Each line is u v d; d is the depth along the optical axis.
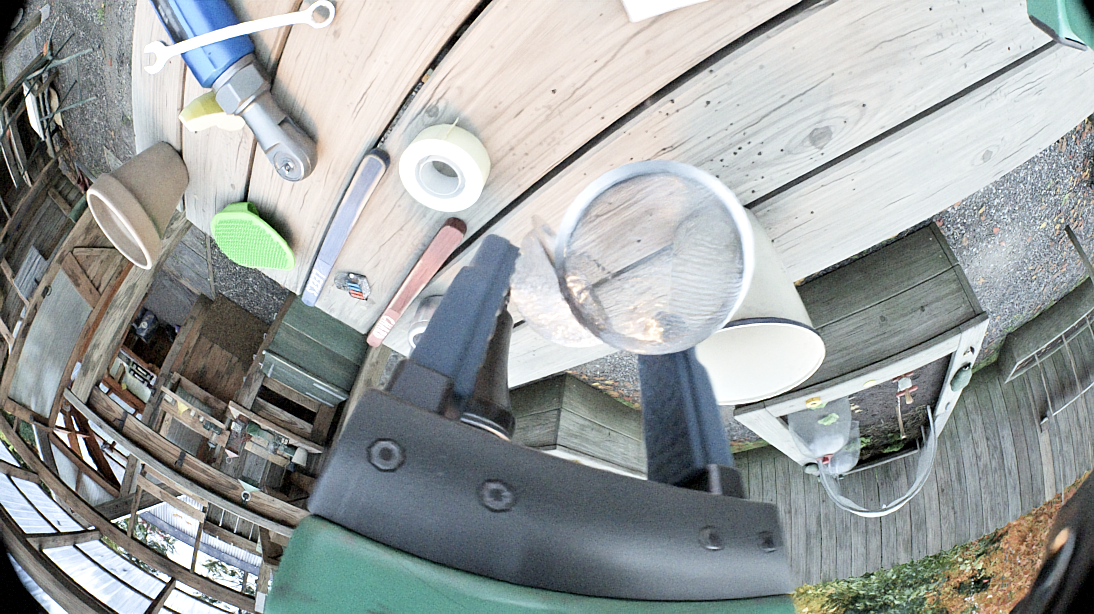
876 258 1.151
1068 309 0.775
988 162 0.130
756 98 0.166
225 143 0.220
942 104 0.126
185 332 2.134
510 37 0.162
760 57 0.148
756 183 0.209
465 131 0.209
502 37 0.163
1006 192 0.702
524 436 2.272
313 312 1.443
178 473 0.726
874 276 1.132
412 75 0.182
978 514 1.171
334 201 0.268
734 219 0.081
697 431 0.078
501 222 0.271
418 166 0.221
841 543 2.100
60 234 1.077
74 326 1.133
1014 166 0.117
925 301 0.912
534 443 2.169
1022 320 1.190
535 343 0.401
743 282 0.082
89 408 0.504
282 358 1.265
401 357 2.502
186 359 1.960
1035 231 0.719
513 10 0.150
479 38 0.164
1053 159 0.426
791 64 0.145
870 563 1.777
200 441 1.953
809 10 0.120
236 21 0.130
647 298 0.315
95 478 0.998
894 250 1.091
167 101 0.177
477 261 0.093
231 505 0.827
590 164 0.220
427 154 0.205
